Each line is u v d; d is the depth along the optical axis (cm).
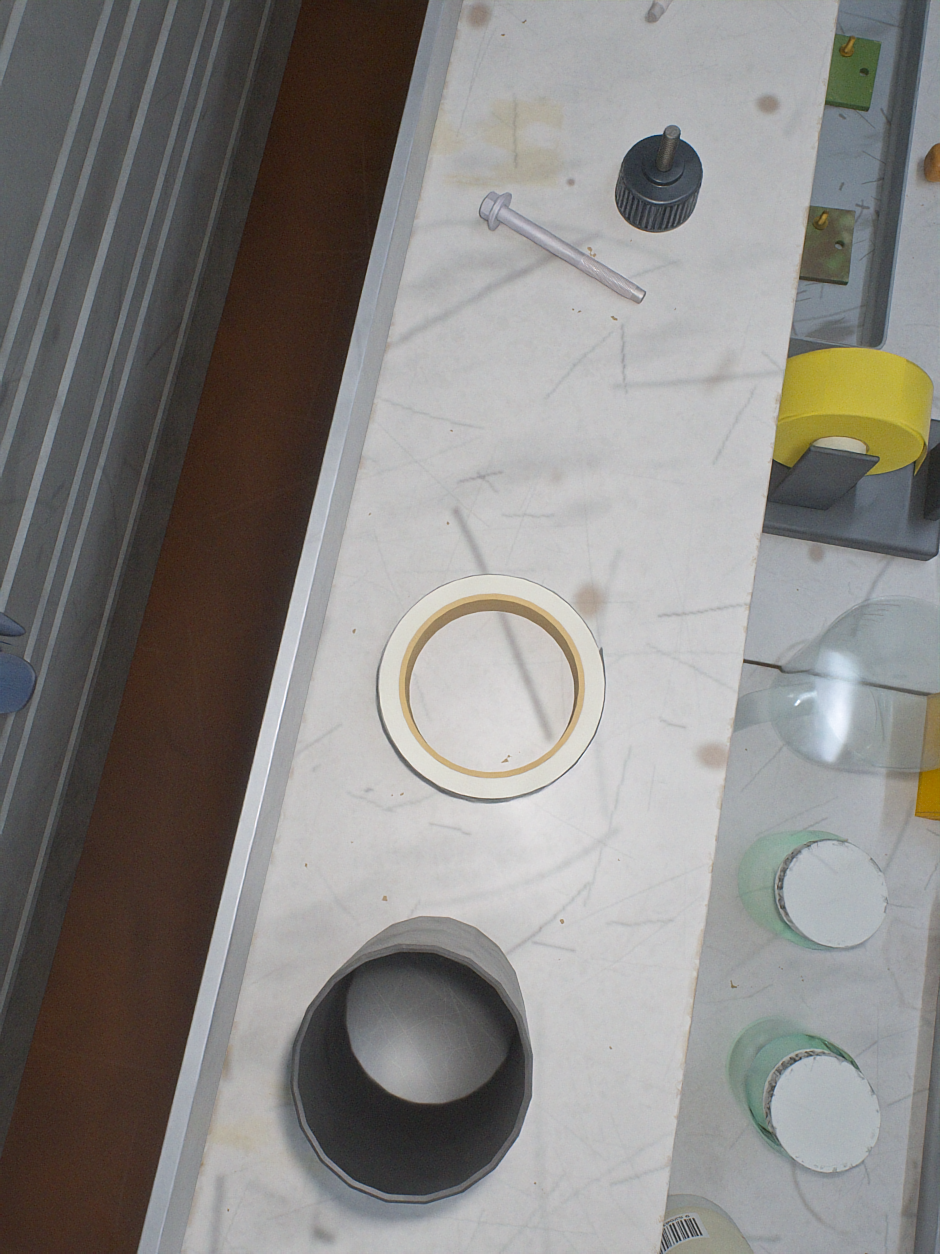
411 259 48.4
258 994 42.0
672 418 46.6
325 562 43.0
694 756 43.5
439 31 46.4
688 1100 74.3
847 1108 64.2
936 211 87.8
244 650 168.2
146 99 138.1
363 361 43.2
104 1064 156.1
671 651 44.5
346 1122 35.2
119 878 161.5
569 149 49.4
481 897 42.6
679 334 47.4
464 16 50.9
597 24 50.7
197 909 160.3
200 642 168.7
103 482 145.5
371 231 182.8
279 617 169.2
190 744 165.4
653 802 43.2
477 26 50.8
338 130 186.9
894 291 86.5
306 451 174.9
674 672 44.3
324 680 44.5
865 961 76.0
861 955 76.0
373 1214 40.3
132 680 167.7
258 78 177.1
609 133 49.5
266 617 169.3
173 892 160.8
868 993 75.5
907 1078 74.3
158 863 161.8
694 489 45.9
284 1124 41.0
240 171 176.6
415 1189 31.7
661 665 44.3
